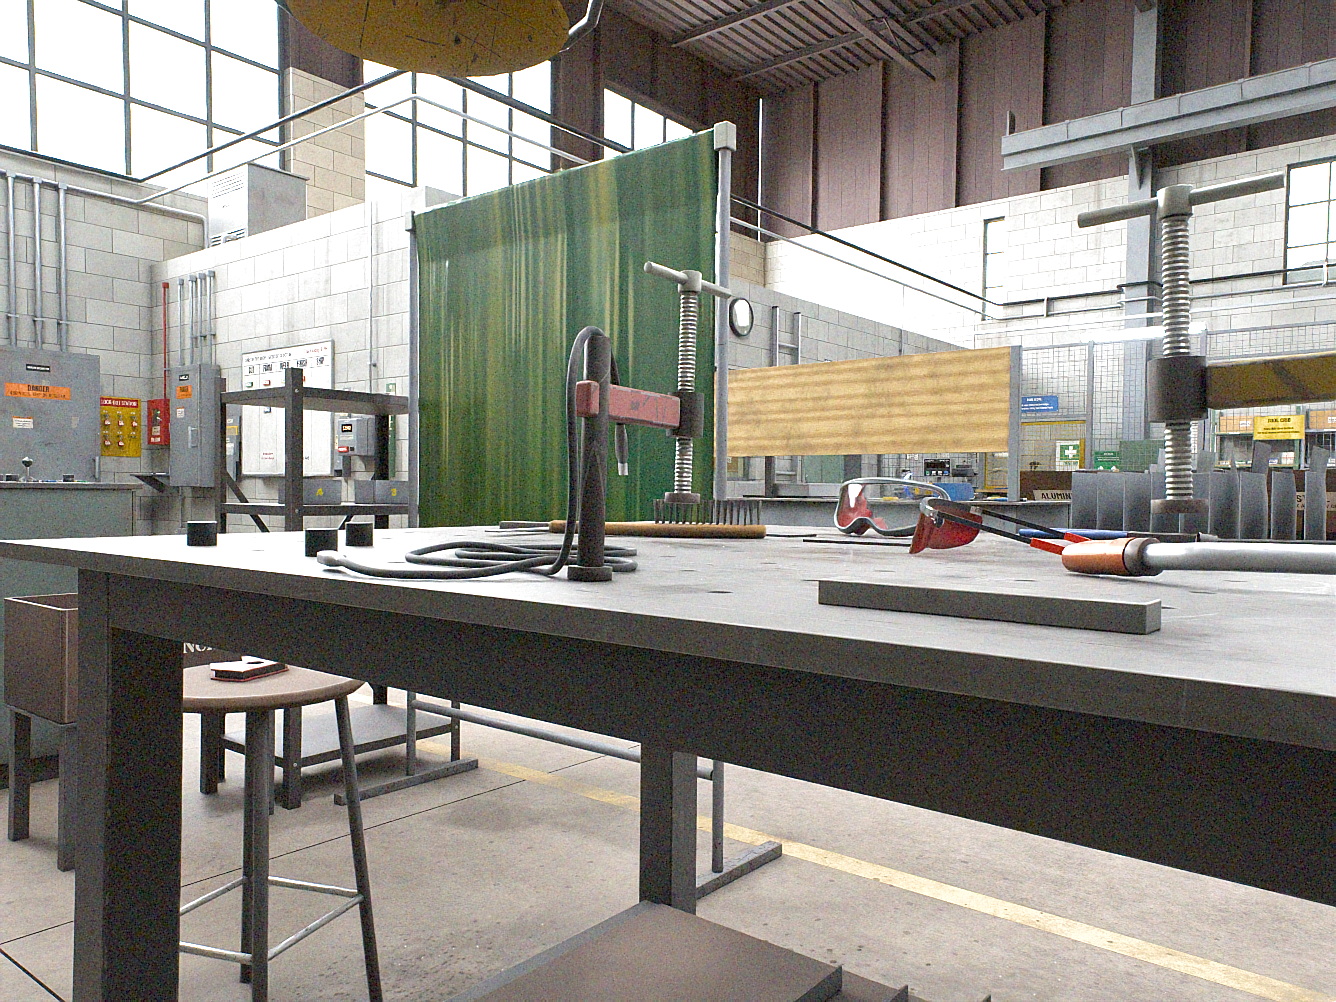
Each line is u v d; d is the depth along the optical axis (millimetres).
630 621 449
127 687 933
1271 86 10848
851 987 1329
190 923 2067
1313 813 324
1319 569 561
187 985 1816
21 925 2067
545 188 2594
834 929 2050
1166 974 1893
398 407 3113
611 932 1481
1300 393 449
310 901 2171
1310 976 1904
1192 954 1977
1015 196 13284
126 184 8336
